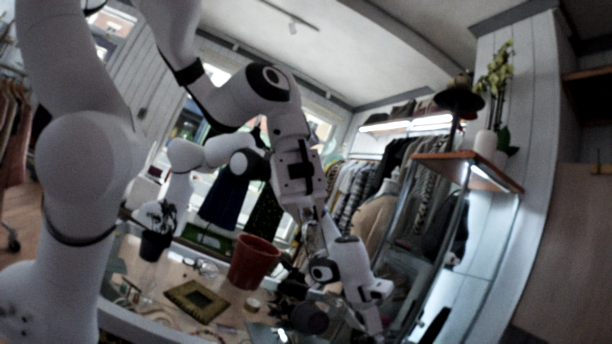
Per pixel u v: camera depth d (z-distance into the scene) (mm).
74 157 178
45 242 218
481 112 1174
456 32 1508
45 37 208
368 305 542
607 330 241
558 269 512
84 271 242
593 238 431
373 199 1237
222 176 2882
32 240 1238
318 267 612
